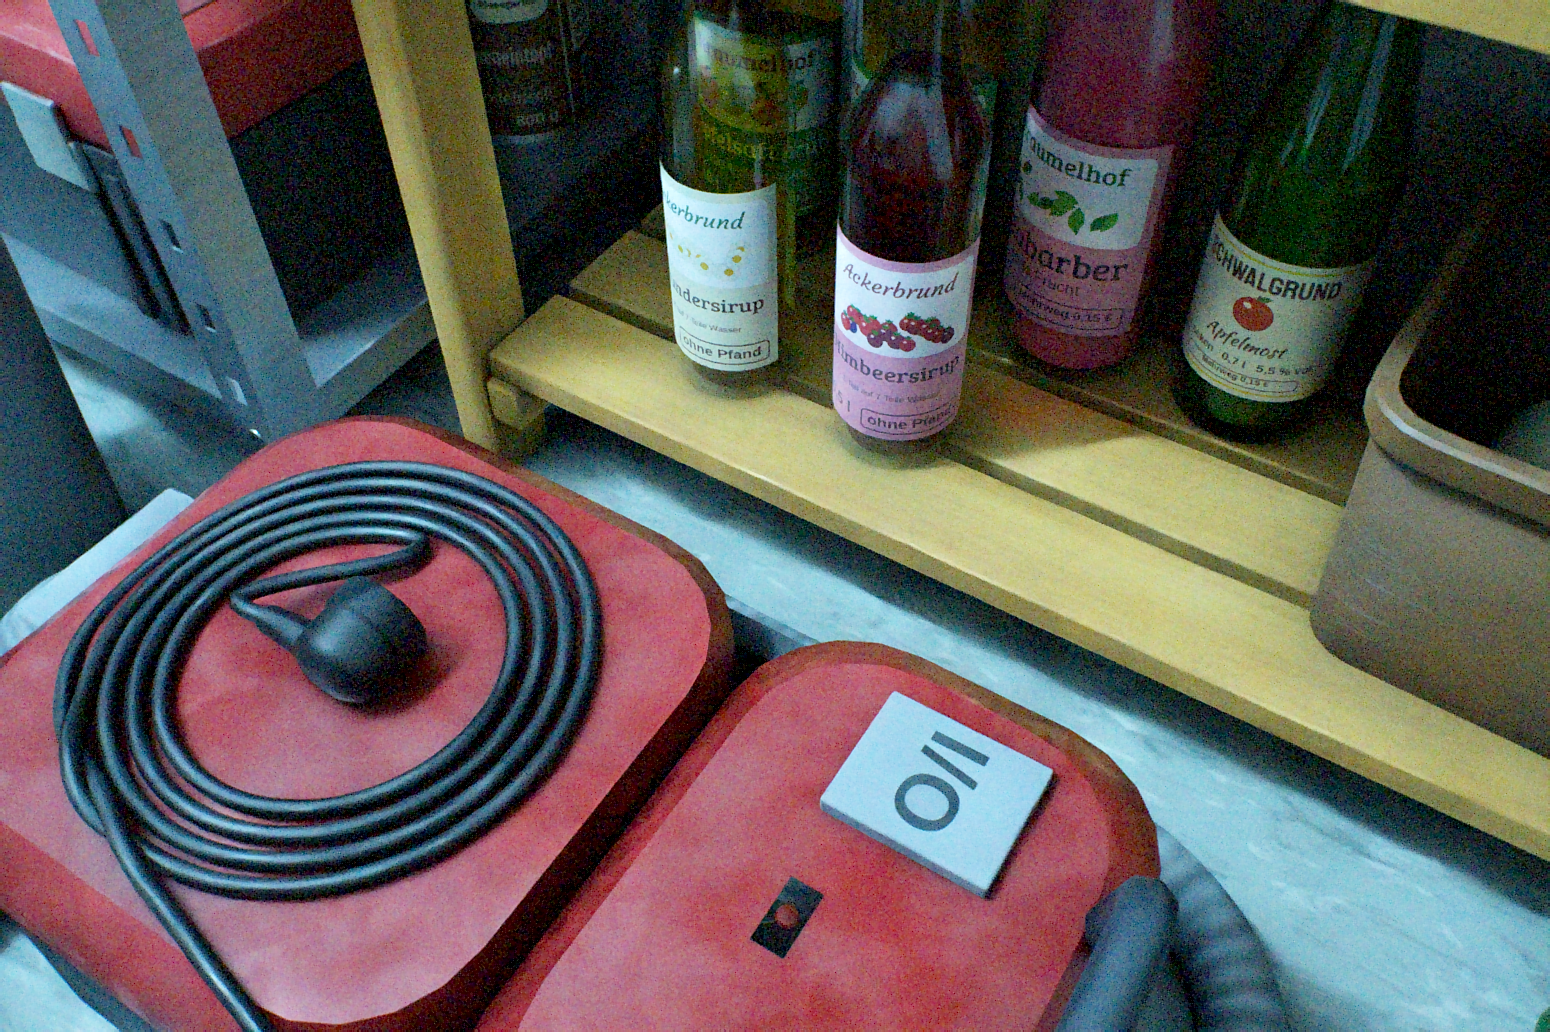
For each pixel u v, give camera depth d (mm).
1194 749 697
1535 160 626
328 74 714
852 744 450
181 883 426
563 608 490
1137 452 702
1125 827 435
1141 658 621
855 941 404
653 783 468
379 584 462
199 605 492
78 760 443
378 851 428
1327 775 687
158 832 432
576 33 869
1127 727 706
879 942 404
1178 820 670
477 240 712
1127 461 697
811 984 396
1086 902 412
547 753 450
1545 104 654
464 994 410
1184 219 803
